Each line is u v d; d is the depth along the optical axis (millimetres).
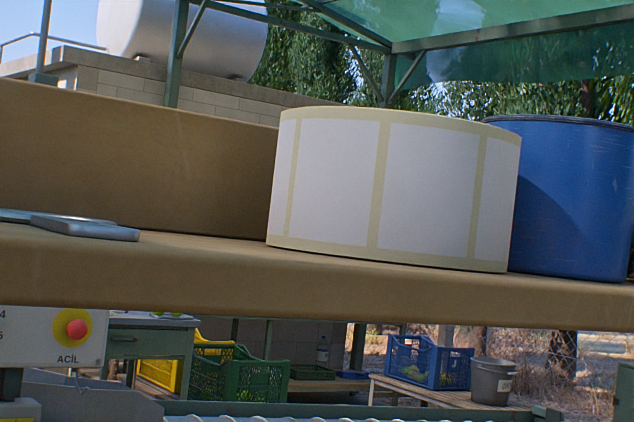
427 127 362
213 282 265
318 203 373
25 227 304
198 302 263
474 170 370
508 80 7003
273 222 398
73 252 241
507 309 335
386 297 302
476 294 325
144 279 253
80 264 242
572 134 438
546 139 442
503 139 380
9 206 408
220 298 267
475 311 326
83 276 243
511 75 6975
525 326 342
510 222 397
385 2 6956
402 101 12079
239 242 420
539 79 6707
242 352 5112
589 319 361
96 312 1895
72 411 2172
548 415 3331
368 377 7121
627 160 447
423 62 7790
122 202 438
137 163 441
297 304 282
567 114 9295
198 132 459
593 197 439
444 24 7046
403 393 6701
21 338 1810
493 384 5807
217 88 6941
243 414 2704
